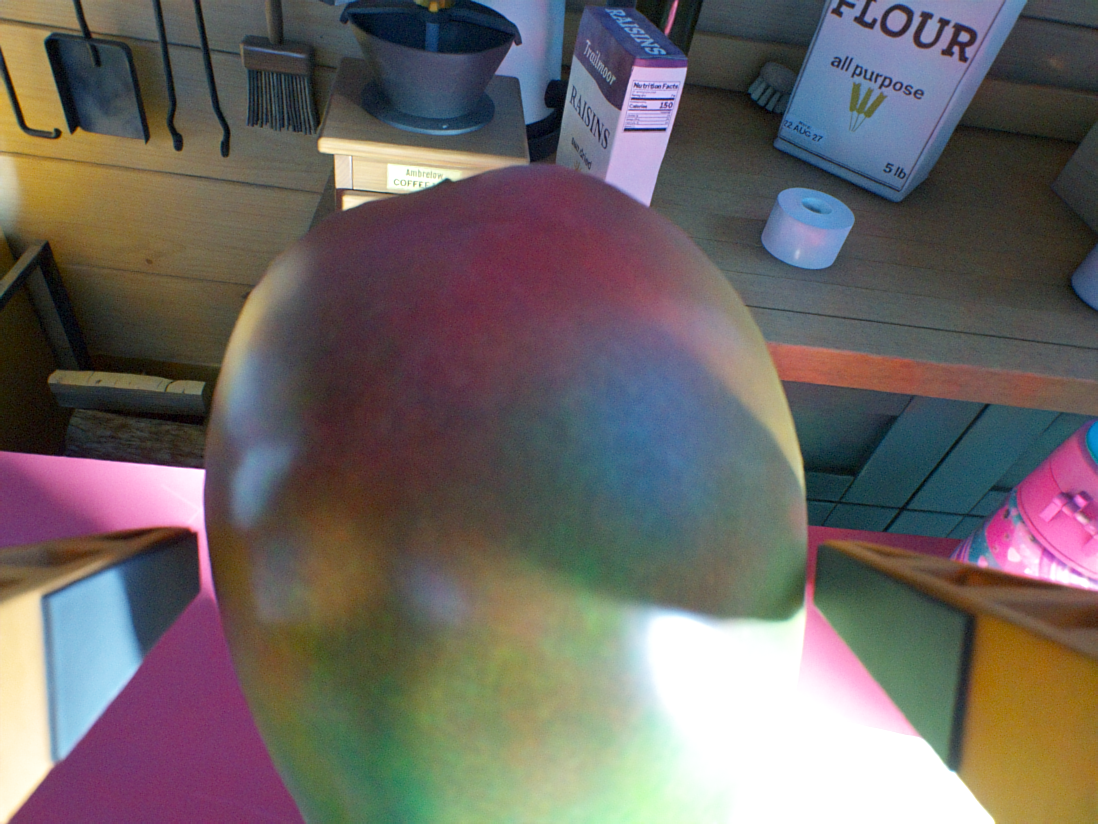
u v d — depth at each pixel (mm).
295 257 88
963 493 690
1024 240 711
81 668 70
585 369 71
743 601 80
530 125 663
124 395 1076
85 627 70
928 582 77
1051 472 367
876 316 585
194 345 1181
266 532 74
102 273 1085
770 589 84
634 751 75
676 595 73
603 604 69
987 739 66
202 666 404
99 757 366
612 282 78
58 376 1061
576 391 70
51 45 817
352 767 77
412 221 82
